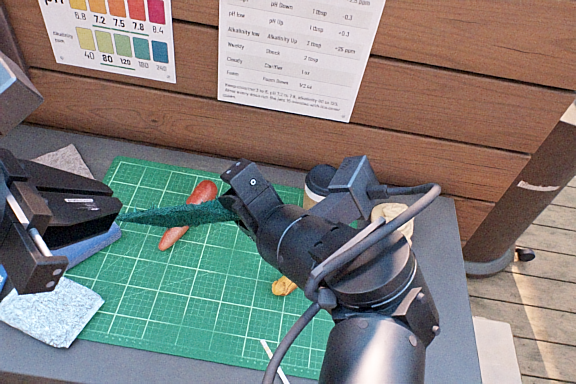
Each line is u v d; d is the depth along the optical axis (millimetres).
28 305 675
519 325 1813
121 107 880
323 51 740
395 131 860
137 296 725
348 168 405
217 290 750
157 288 738
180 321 709
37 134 914
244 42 743
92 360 659
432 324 290
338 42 725
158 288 739
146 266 760
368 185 410
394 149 886
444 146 866
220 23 722
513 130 822
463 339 756
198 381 660
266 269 786
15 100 251
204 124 890
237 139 910
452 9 668
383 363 242
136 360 667
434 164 904
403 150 885
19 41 791
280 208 397
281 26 715
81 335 676
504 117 802
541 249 2072
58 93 870
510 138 836
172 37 750
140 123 906
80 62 808
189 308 724
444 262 848
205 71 797
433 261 846
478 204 978
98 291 722
